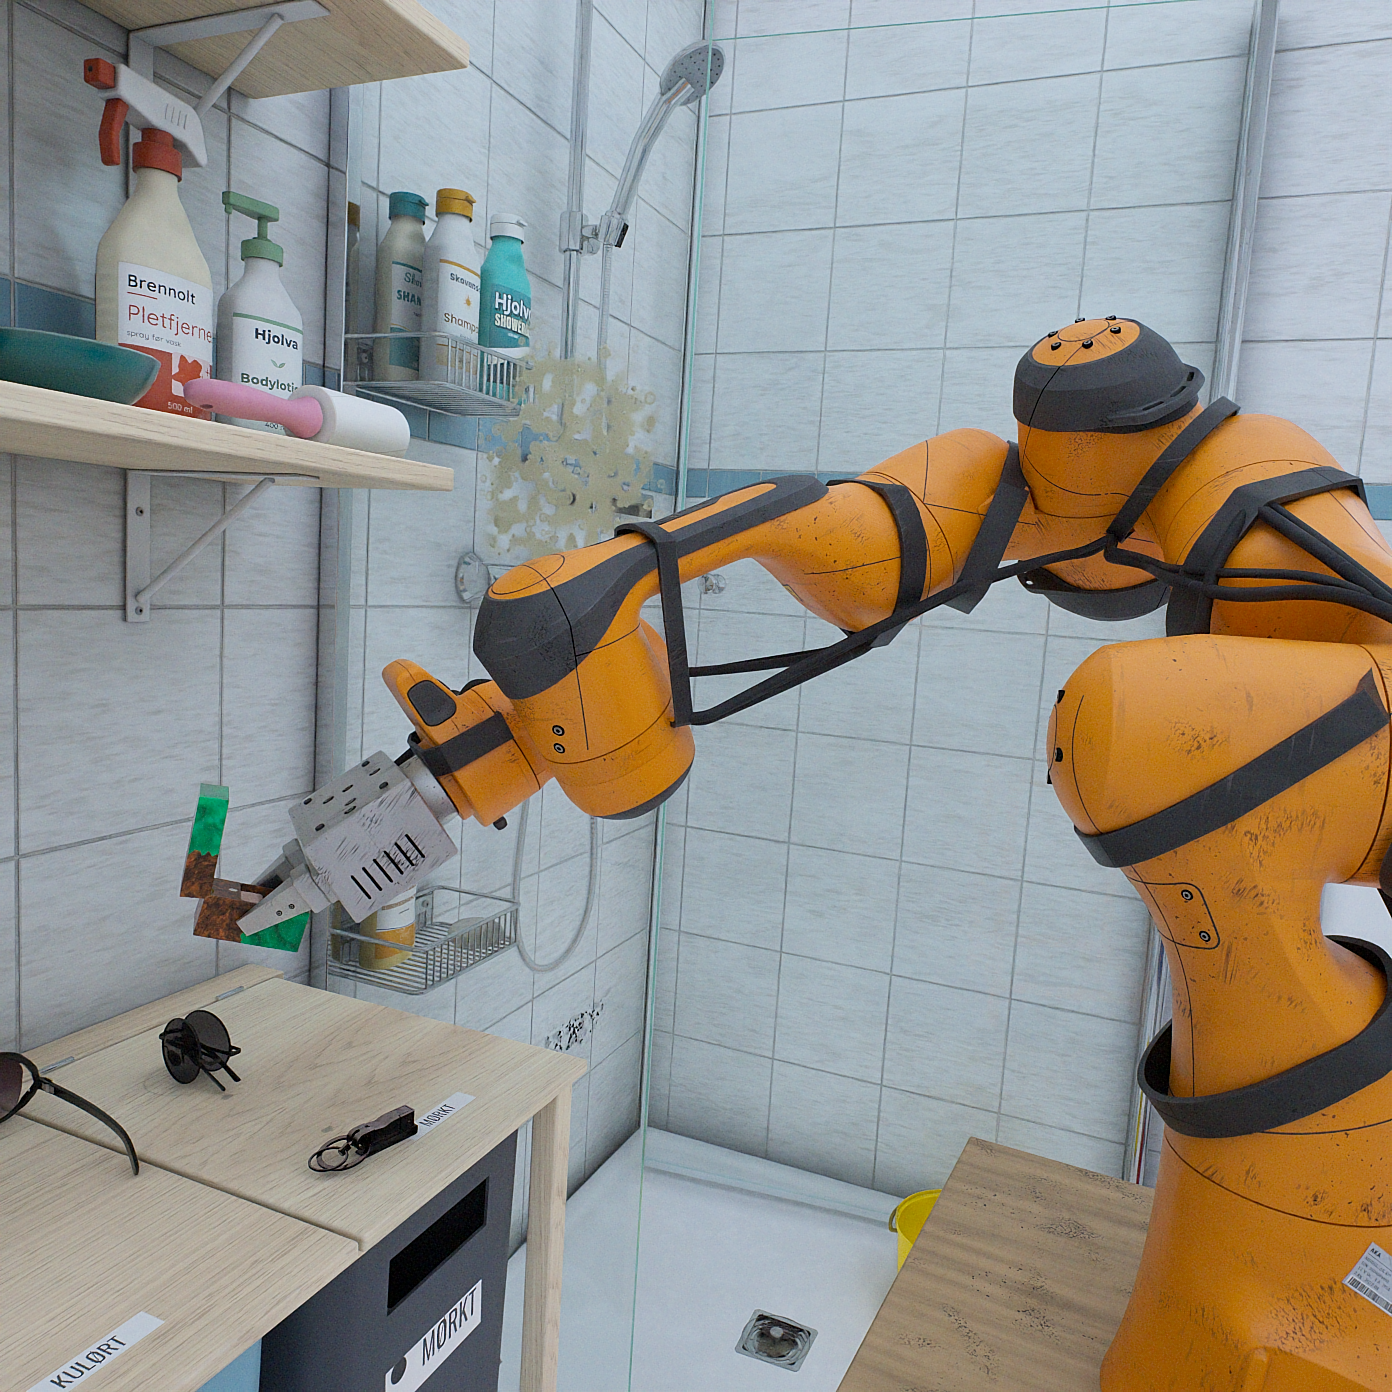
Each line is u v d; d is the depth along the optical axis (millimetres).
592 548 668
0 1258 621
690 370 952
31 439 682
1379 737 440
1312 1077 453
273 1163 734
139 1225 659
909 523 723
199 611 989
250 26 838
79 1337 563
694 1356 1448
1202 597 560
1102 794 474
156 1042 901
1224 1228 481
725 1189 1847
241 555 1027
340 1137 752
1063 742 494
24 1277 606
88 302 860
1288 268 1524
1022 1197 715
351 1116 802
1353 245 1491
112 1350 555
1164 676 470
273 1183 711
